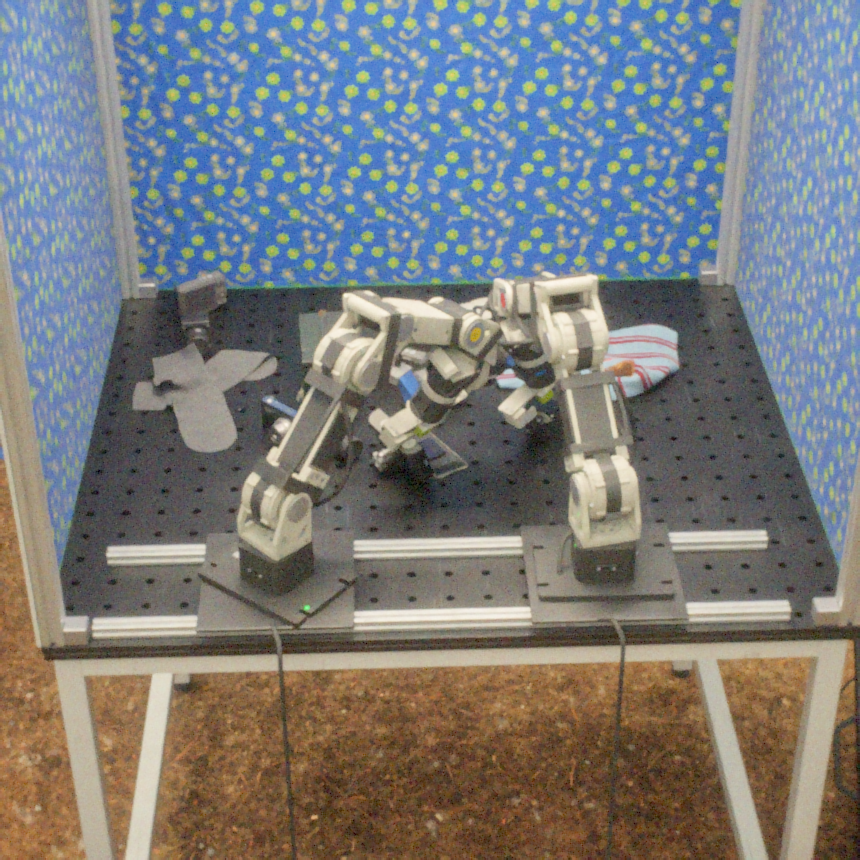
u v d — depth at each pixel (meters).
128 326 2.941
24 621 3.692
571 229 3.000
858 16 2.214
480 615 2.267
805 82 2.497
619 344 2.839
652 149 2.920
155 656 2.268
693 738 3.376
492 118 2.881
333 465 2.591
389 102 2.861
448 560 2.397
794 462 2.585
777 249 2.699
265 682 3.524
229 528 2.464
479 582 2.356
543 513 2.485
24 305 2.195
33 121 2.279
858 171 2.231
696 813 3.212
